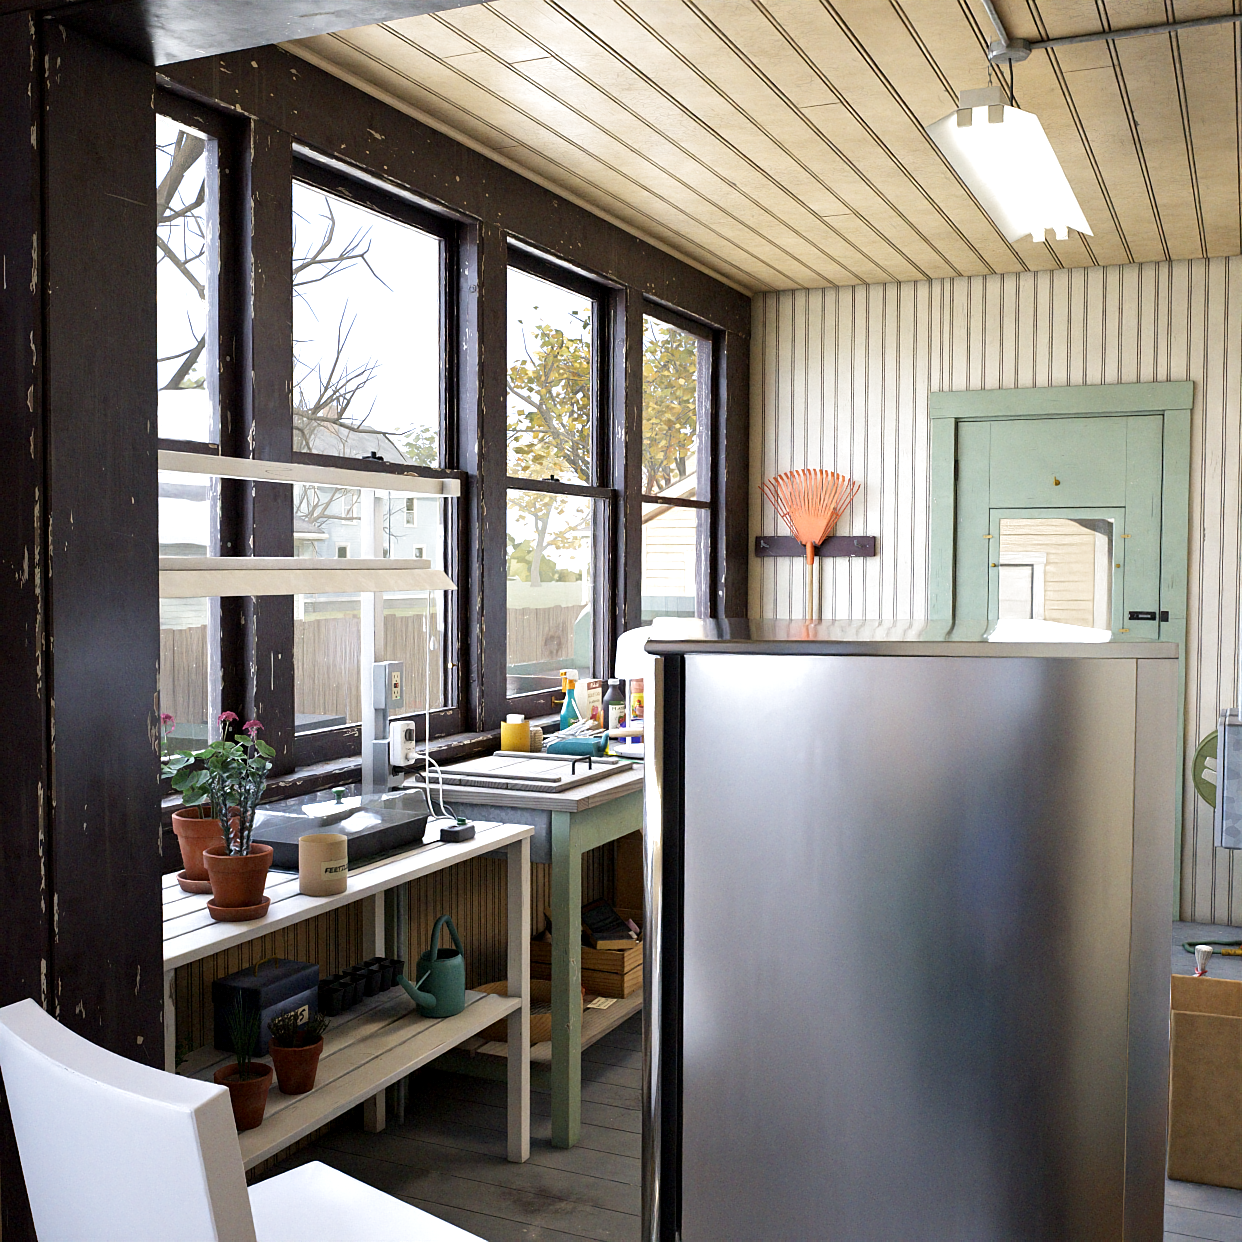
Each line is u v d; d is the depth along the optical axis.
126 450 1.956
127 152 1.944
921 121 3.789
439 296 4.075
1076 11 3.019
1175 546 5.509
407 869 2.822
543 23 3.105
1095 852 1.974
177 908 2.492
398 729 3.375
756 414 6.231
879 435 6.005
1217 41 3.184
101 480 1.915
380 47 3.258
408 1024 3.080
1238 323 5.401
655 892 2.005
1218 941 5.203
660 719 1.994
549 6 3.009
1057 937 1.981
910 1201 2.007
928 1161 2.004
